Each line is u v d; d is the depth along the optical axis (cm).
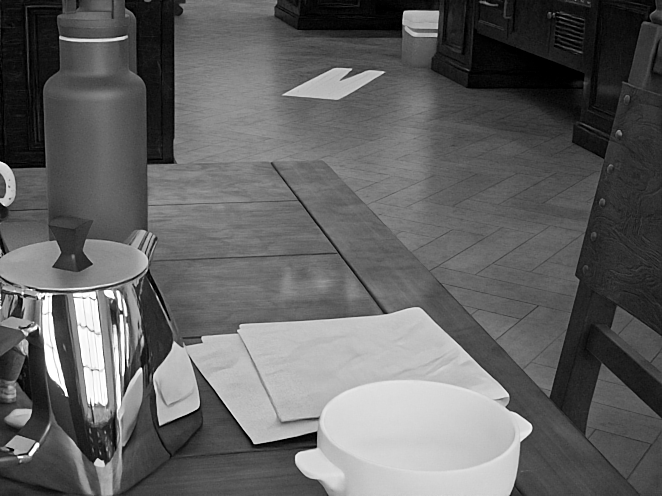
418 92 611.3
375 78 651.8
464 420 63.5
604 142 470.2
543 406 72.8
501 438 61.0
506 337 277.8
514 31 567.1
